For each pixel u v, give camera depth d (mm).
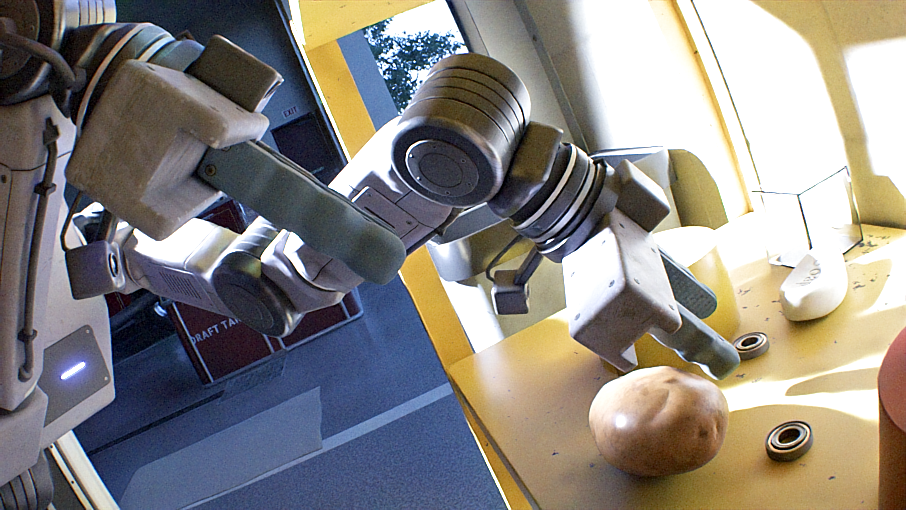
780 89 587
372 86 5337
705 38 665
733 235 686
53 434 583
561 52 1089
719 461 332
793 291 414
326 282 500
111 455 2925
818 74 514
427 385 2169
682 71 702
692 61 704
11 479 306
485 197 355
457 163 339
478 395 581
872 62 427
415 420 1921
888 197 483
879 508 209
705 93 712
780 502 271
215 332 3479
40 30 205
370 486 1612
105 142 166
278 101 10660
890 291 391
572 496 369
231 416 2768
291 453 2050
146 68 166
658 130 893
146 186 173
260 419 2550
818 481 267
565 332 639
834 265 429
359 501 1553
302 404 2521
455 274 800
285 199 254
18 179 234
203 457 2353
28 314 266
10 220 239
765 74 599
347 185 404
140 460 2641
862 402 302
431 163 344
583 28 959
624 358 319
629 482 356
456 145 330
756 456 318
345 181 407
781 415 340
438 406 1954
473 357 683
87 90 222
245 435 2423
